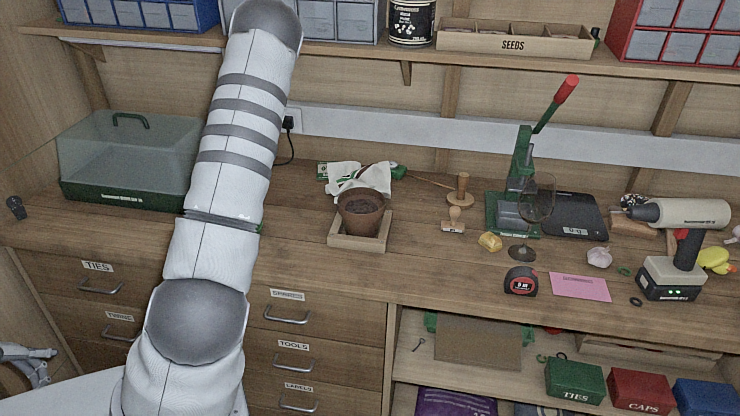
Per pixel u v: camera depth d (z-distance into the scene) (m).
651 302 1.051
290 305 1.212
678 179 1.406
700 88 1.247
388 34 1.151
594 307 1.037
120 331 1.434
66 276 1.321
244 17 0.623
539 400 1.266
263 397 1.502
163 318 0.528
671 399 1.205
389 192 1.376
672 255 1.125
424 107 1.424
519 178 1.224
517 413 1.577
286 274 1.113
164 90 1.560
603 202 1.369
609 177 1.444
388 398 1.374
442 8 1.252
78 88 1.545
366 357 1.279
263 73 0.606
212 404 0.578
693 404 1.194
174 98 1.571
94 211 1.311
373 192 1.231
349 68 1.397
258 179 0.588
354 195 1.242
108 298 1.345
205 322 0.528
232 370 0.602
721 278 1.115
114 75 1.563
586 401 1.250
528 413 1.563
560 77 1.299
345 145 1.553
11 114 1.315
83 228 1.248
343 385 1.384
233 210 0.557
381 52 1.108
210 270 0.544
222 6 1.156
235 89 0.594
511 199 1.344
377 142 1.524
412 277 1.109
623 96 1.297
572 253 1.184
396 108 1.443
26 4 1.321
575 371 1.271
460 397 1.575
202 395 0.570
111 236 1.222
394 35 1.117
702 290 1.083
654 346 1.315
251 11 0.620
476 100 1.381
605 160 1.367
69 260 1.276
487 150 1.419
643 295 1.068
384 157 1.552
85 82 1.554
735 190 1.393
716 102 1.260
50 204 1.336
